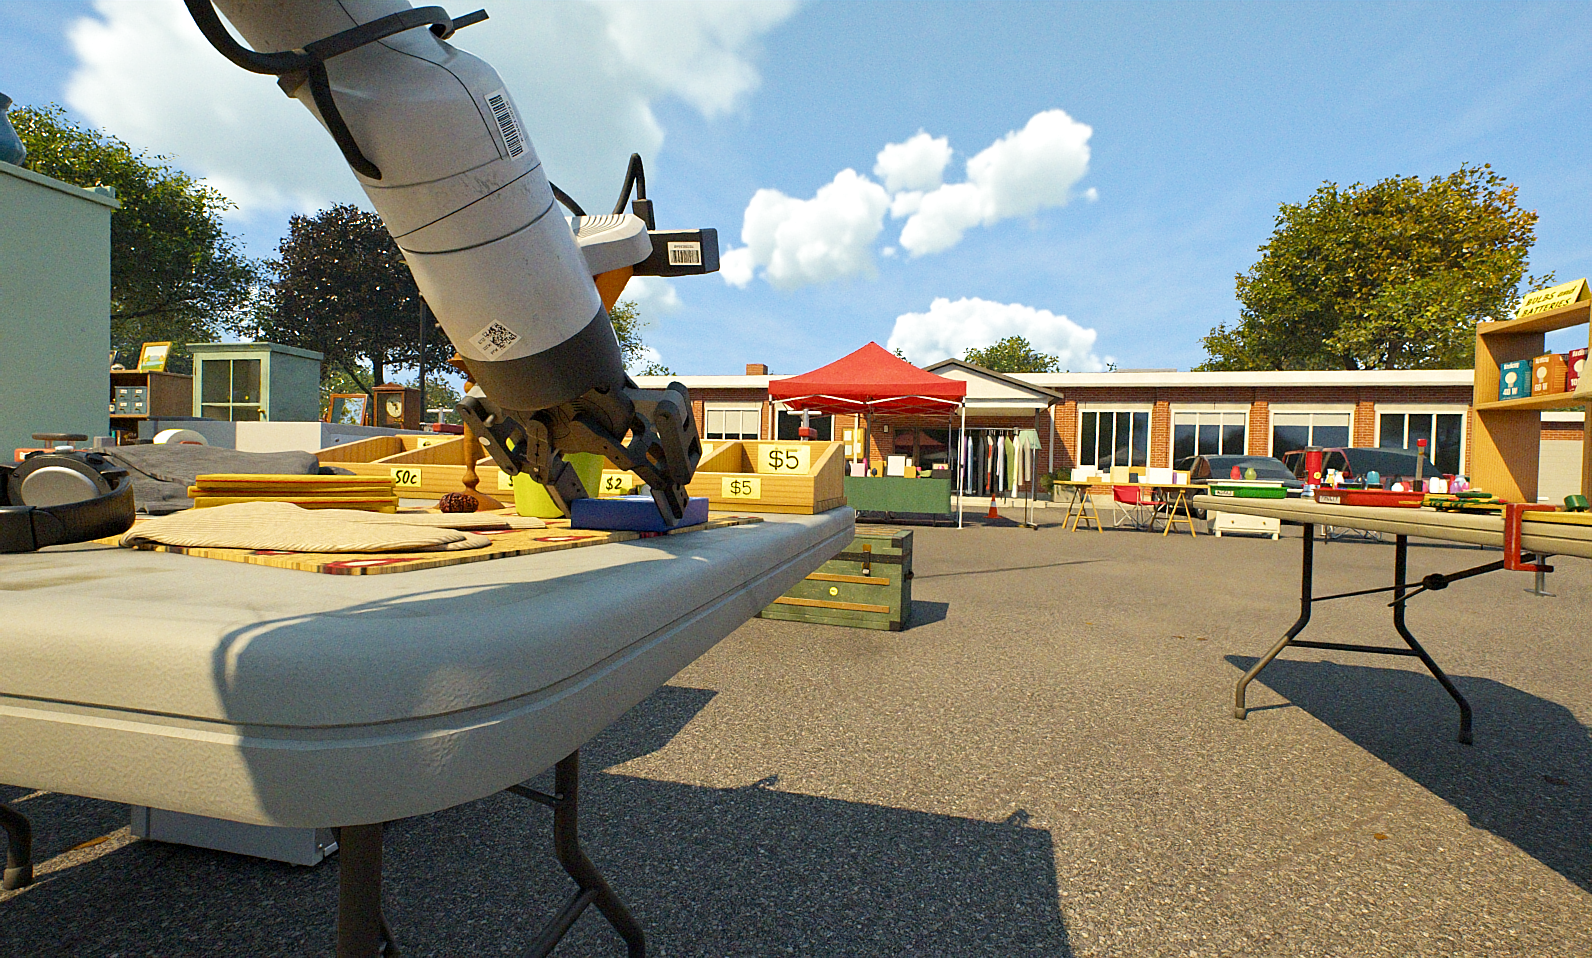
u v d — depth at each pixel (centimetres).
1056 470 1815.1
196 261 2509.1
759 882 118.7
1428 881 126.8
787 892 116.2
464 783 16.7
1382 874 128.4
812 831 135.9
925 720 199.0
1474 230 2406.1
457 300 26.6
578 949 101.4
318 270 3301.0
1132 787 160.0
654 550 33.5
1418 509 143.3
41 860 121.9
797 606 324.6
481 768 17.0
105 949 100.4
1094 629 327.3
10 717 17.2
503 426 37.8
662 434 34.2
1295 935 110.0
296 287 3242.1
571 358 30.0
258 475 44.5
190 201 2705.9
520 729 17.8
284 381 426.0
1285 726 204.2
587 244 32.2
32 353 106.0
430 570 25.6
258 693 15.4
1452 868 131.5
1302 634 331.5
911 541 347.3
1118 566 571.7
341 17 22.8
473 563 27.6
